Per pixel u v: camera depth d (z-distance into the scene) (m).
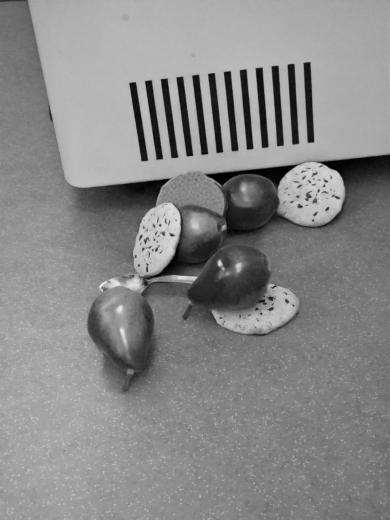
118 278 1.023
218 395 0.859
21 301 1.026
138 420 0.843
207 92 1.078
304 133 1.107
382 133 1.109
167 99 1.081
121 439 0.824
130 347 0.877
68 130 1.102
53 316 0.995
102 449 0.817
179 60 1.057
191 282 0.986
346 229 1.074
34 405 0.877
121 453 0.810
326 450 0.785
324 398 0.839
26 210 1.201
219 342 0.925
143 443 0.817
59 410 0.867
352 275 0.995
